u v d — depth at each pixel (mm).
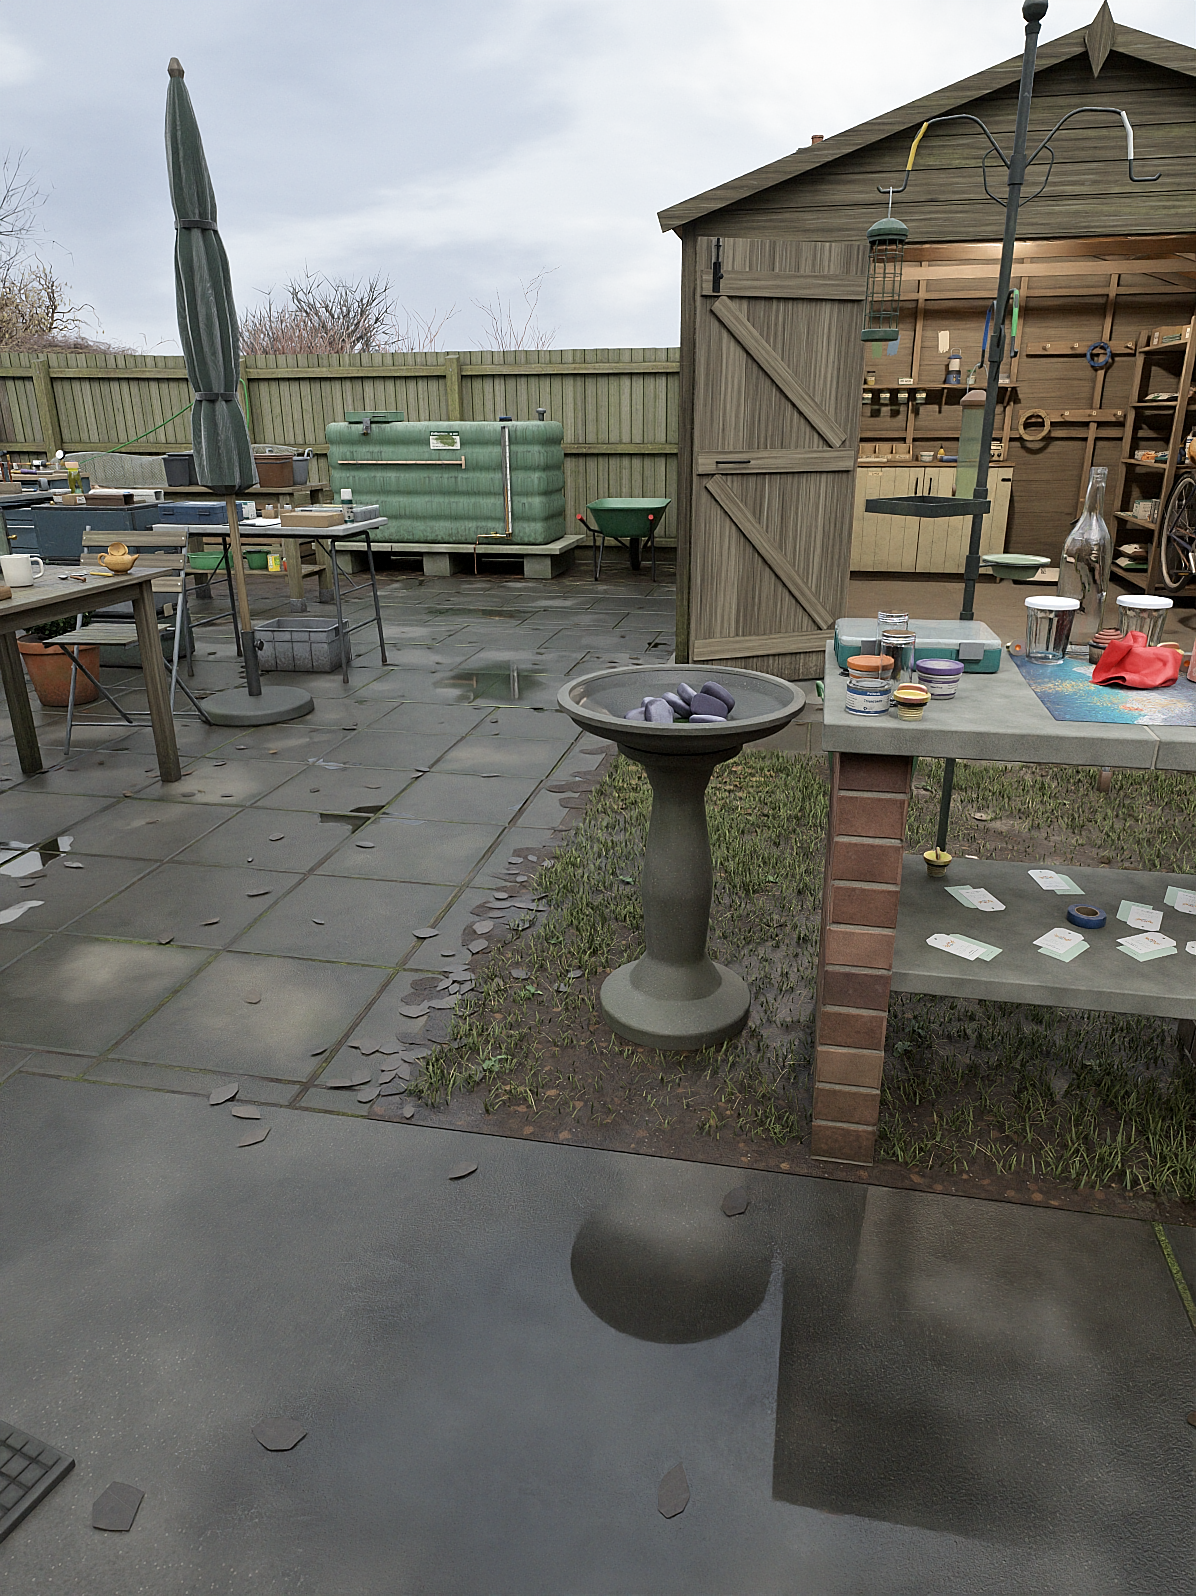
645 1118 1907
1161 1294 1518
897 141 4273
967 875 2006
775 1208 1687
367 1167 1785
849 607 6910
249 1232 1644
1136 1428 1318
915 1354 1423
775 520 4663
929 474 7636
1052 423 7694
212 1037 2163
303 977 2392
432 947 2525
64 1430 1324
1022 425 7628
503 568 8821
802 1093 1974
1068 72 4083
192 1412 1347
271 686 4732
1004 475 7538
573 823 3278
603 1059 2083
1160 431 7532
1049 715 1519
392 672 5245
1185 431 7305
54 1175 1771
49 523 5163
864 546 7898
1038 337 7524
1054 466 7788
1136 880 1980
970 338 7613
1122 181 4167
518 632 6199
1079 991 1615
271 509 5196
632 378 8616
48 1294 1530
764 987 2341
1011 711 1541
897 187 4328
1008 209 2291
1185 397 6359
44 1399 1366
